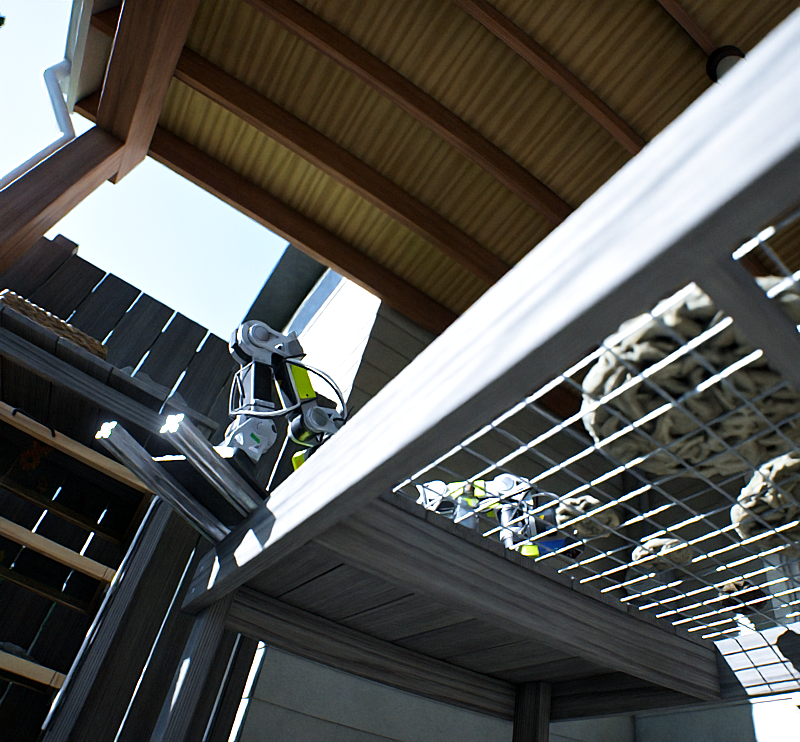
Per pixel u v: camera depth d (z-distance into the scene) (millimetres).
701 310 462
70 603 1180
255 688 1398
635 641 813
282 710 1406
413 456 440
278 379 1083
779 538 668
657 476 2778
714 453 557
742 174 234
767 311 339
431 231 2224
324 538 603
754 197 235
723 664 903
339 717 1479
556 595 765
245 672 1423
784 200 232
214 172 2247
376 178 2194
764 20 1537
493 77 1864
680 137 299
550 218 2055
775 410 487
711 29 1592
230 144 2229
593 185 2108
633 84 1784
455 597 663
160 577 1424
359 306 2920
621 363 515
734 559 2145
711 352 467
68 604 1187
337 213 2417
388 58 1872
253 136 2187
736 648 898
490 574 715
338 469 543
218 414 1792
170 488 843
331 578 914
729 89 276
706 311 460
